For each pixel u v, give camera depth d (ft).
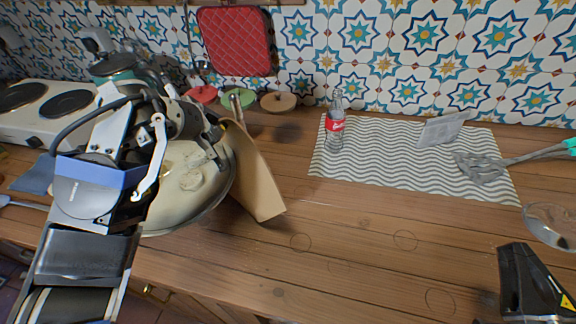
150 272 1.591
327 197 1.877
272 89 2.643
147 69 2.044
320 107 2.658
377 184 1.921
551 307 0.882
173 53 2.630
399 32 1.956
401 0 1.805
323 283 1.471
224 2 2.075
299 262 1.565
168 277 1.561
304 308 1.391
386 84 2.288
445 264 1.493
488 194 1.791
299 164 2.126
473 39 1.868
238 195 1.769
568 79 1.900
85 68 3.119
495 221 1.652
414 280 1.446
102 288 0.875
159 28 2.459
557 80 1.923
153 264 1.625
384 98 2.394
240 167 1.725
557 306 0.871
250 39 2.125
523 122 2.225
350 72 2.293
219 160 1.248
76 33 2.759
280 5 2.033
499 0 1.672
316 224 1.733
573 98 1.984
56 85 2.914
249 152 1.566
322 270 1.522
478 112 2.263
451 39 1.901
